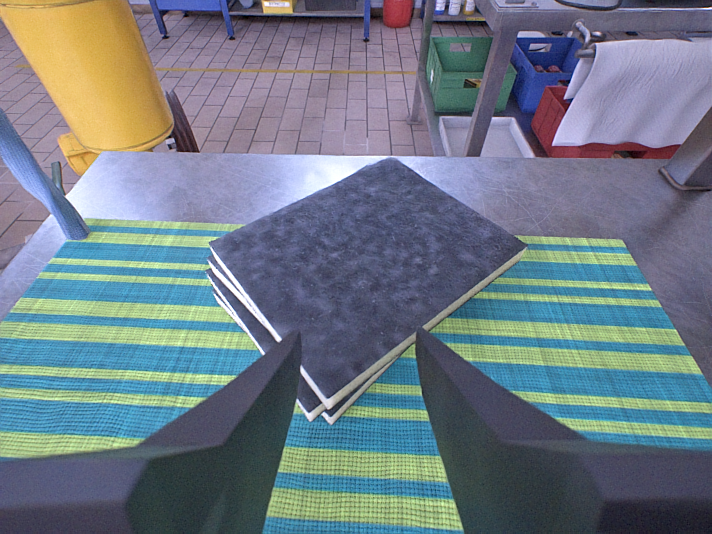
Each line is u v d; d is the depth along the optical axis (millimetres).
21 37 642
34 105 2238
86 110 730
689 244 250
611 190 288
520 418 74
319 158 315
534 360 193
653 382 185
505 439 68
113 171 302
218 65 2638
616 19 755
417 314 152
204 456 62
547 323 207
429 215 192
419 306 155
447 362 97
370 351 141
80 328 204
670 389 183
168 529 53
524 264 235
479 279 165
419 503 151
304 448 165
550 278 228
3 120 189
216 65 2638
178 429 73
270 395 92
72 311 212
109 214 268
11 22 626
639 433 169
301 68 2612
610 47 730
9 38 2939
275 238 180
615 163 311
